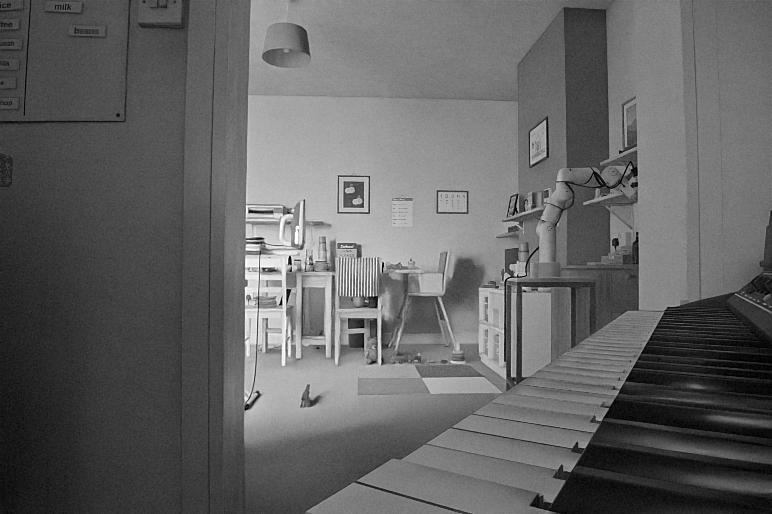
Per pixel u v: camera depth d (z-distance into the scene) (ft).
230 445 3.272
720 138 3.315
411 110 17.031
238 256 3.497
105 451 3.112
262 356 14.335
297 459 6.600
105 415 3.117
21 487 3.078
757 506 0.370
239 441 3.528
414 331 16.862
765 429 0.605
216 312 3.118
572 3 10.721
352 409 9.008
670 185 3.466
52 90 3.122
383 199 16.912
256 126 16.753
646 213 3.767
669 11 3.444
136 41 3.181
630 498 0.409
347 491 0.474
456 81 15.463
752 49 3.396
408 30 12.121
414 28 12.015
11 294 3.104
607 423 0.588
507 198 17.129
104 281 3.137
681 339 1.316
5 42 3.100
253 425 8.018
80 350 3.119
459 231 17.018
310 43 12.856
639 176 3.863
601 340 1.540
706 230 3.293
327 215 16.805
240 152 3.525
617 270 7.785
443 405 9.300
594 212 10.813
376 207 16.894
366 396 9.938
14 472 3.078
